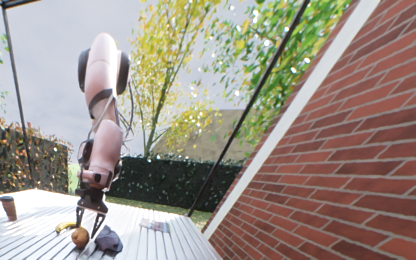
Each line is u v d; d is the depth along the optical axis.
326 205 0.706
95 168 0.400
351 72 0.764
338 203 0.666
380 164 0.577
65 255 0.451
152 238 0.625
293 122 1.018
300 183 0.854
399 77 0.595
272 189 1.028
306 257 0.724
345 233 0.617
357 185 0.623
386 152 0.571
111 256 0.470
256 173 1.225
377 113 0.627
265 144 1.220
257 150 1.294
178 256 0.510
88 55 0.462
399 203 0.510
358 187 0.618
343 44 0.843
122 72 0.490
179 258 0.498
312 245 0.715
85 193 0.391
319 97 0.891
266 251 0.938
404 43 0.608
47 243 0.518
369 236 0.553
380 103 0.626
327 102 0.837
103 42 0.402
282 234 0.871
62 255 0.450
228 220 1.408
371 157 0.607
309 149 0.860
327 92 0.853
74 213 0.832
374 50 0.698
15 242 0.492
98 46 0.404
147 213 0.978
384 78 0.637
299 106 1.008
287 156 0.988
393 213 0.516
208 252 0.558
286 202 0.903
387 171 0.555
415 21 0.596
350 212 0.620
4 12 0.765
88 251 0.484
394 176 0.536
